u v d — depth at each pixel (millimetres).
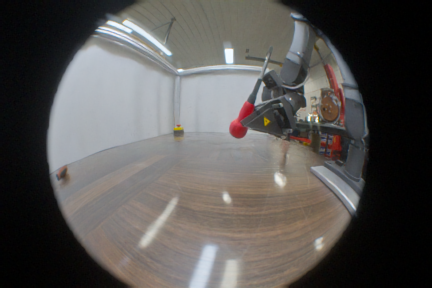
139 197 98
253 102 151
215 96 872
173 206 94
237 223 72
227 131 912
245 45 2542
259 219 72
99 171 132
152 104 632
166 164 208
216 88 850
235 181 145
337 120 359
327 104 422
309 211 55
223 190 125
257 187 125
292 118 149
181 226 69
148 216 73
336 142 947
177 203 99
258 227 63
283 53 2205
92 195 64
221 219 79
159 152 297
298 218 55
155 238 51
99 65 147
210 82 844
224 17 1141
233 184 138
